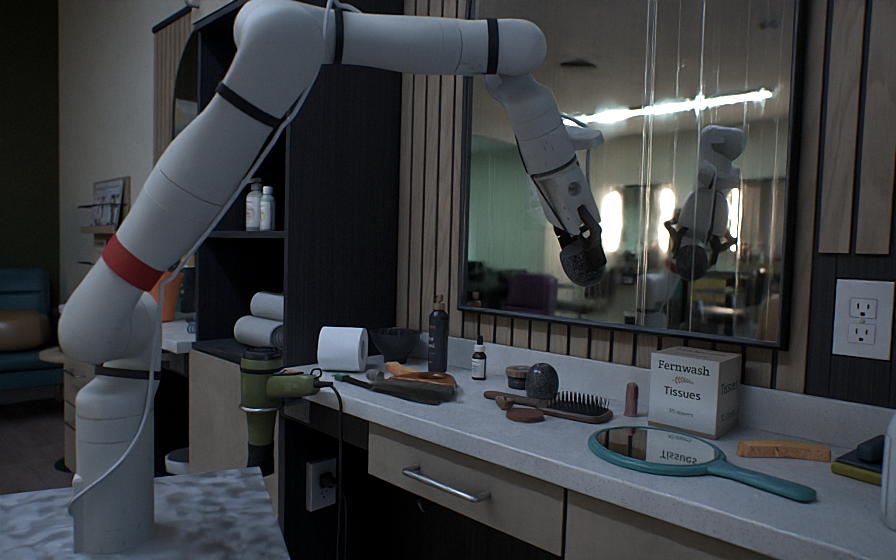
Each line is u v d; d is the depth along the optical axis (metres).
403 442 1.072
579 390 1.240
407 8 1.589
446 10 1.491
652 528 0.751
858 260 0.912
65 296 3.993
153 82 2.868
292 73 0.656
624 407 1.128
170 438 2.502
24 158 3.889
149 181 0.691
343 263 1.513
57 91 4.001
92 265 3.427
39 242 3.977
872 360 0.903
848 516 0.672
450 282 1.509
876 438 0.817
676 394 0.977
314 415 1.300
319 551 1.508
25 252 3.923
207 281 1.752
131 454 0.759
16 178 3.864
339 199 1.492
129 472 0.758
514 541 1.384
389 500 1.674
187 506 0.891
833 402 0.925
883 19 0.881
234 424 1.555
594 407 1.016
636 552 0.767
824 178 0.936
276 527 0.834
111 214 3.167
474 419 1.024
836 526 0.646
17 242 3.888
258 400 1.233
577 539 0.827
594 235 0.864
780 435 0.972
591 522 0.812
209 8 1.610
